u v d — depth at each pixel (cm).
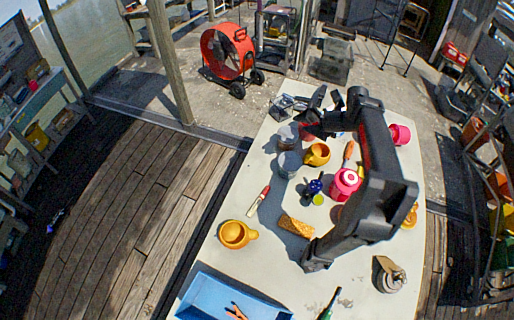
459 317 77.5
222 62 233.8
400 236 59.4
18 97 110.9
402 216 23.8
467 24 204.8
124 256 131.3
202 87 245.7
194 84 250.2
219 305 49.9
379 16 312.4
